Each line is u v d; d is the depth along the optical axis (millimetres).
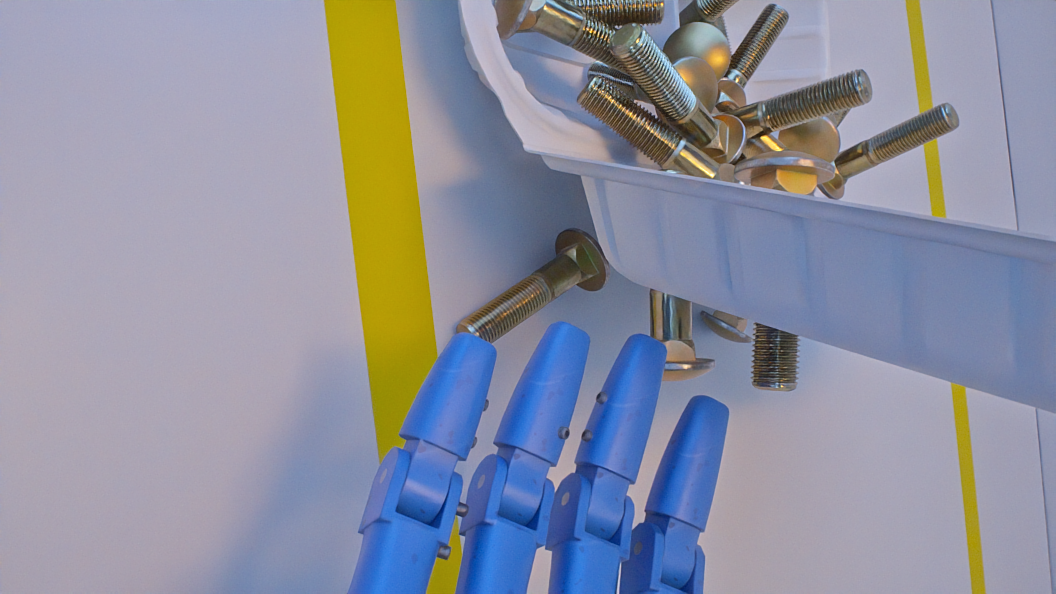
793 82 343
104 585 173
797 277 154
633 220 186
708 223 167
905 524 443
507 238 258
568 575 157
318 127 216
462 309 244
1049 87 583
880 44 461
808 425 378
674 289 187
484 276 251
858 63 439
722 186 149
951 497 489
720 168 231
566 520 166
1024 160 601
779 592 353
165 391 185
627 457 172
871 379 425
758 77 348
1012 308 126
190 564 186
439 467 151
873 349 149
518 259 261
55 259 171
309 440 208
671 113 229
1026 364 128
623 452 172
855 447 408
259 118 204
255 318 200
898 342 143
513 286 250
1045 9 579
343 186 220
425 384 157
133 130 184
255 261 201
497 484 157
